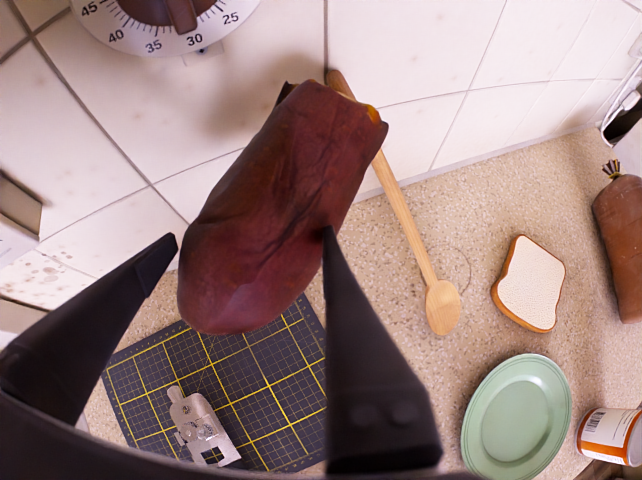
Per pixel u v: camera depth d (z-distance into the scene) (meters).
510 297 0.317
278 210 0.117
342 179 0.134
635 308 0.258
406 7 0.150
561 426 0.250
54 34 0.081
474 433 0.263
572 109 0.363
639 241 0.260
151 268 0.110
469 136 0.340
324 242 0.113
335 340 0.060
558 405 0.263
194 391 0.297
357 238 0.364
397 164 0.344
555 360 0.297
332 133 0.126
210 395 0.296
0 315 0.212
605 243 0.331
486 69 0.227
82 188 0.180
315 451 0.273
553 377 0.276
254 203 0.116
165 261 0.122
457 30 0.176
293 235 0.119
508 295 0.318
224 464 0.256
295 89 0.132
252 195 0.118
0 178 0.120
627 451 0.151
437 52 0.195
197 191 0.250
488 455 0.255
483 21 0.171
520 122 0.349
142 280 0.103
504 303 0.315
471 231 0.365
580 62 0.242
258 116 0.201
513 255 0.337
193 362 0.309
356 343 0.058
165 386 0.297
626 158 0.435
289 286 0.129
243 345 0.317
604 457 0.186
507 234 0.363
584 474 0.823
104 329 0.079
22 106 0.100
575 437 0.249
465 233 0.364
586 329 0.308
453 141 0.338
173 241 0.131
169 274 0.351
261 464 0.267
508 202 0.381
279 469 0.265
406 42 0.179
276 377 0.304
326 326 0.068
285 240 0.118
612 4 0.144
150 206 0.239
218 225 0.116
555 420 0.257
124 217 0.235
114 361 0.305
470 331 0.319
